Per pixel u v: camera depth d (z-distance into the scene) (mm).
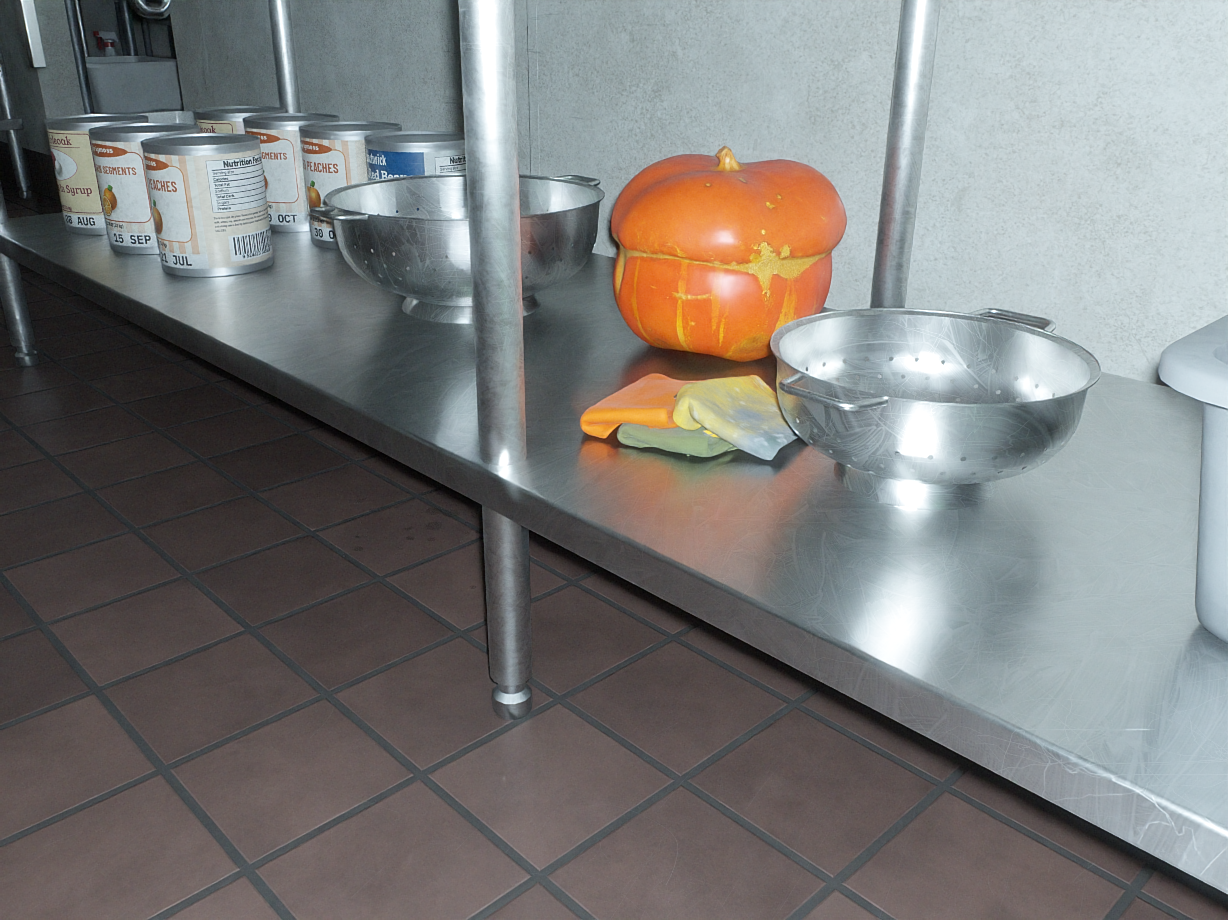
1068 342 845
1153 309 1095
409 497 1427
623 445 920
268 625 1130
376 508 1395
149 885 796
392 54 1948
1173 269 1070
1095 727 562
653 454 901
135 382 1855
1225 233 1027
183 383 1852
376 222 1172
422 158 1463
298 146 1726
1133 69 1047
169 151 1413
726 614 701
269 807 874
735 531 770
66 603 1170
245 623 1134
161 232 1474
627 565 764
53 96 3425
